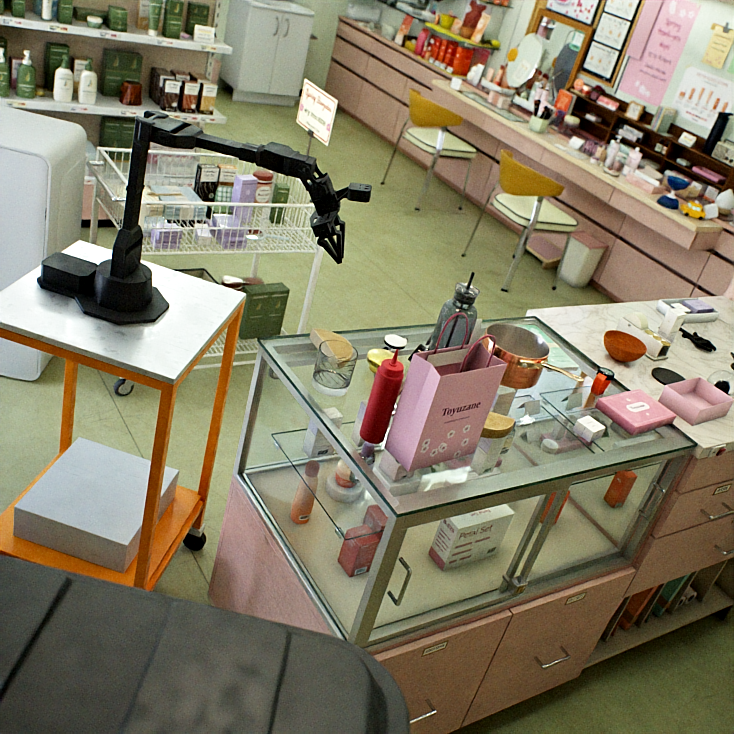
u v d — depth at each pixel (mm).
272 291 3324
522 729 2288
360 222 5305
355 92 7376
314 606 1790
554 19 5799
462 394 1570
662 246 4870
